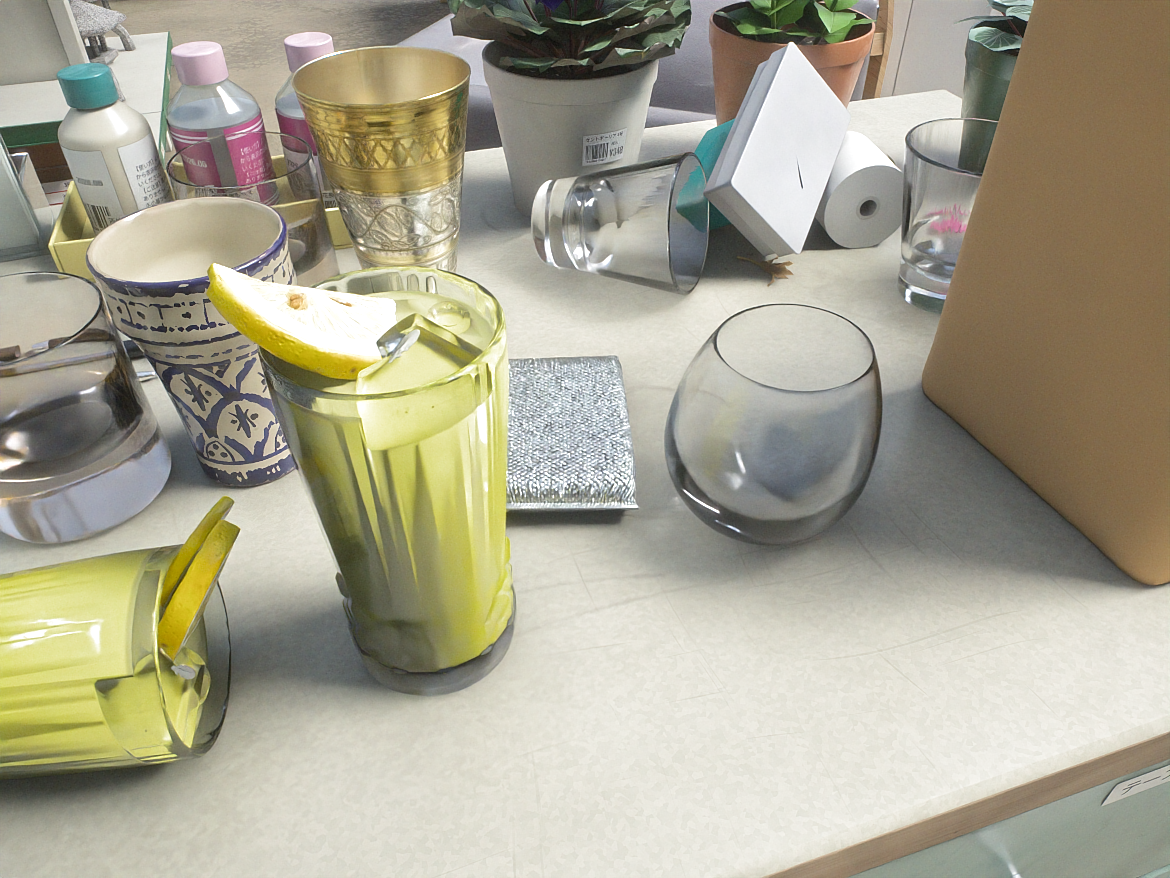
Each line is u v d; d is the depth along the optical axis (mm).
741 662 355
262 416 410
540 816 307
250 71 3482
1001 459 443
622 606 376
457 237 509
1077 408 392
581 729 332
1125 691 344
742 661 355
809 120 581
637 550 401
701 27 1610
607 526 412
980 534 408
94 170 561
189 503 424
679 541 405
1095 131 352
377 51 489
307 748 326
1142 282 348
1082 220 367
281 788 315
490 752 325
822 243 620
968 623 369
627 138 606
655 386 494
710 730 332
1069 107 360
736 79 648
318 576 389
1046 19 358
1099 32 340
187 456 450
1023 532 409
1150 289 346
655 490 431
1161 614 372
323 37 574
